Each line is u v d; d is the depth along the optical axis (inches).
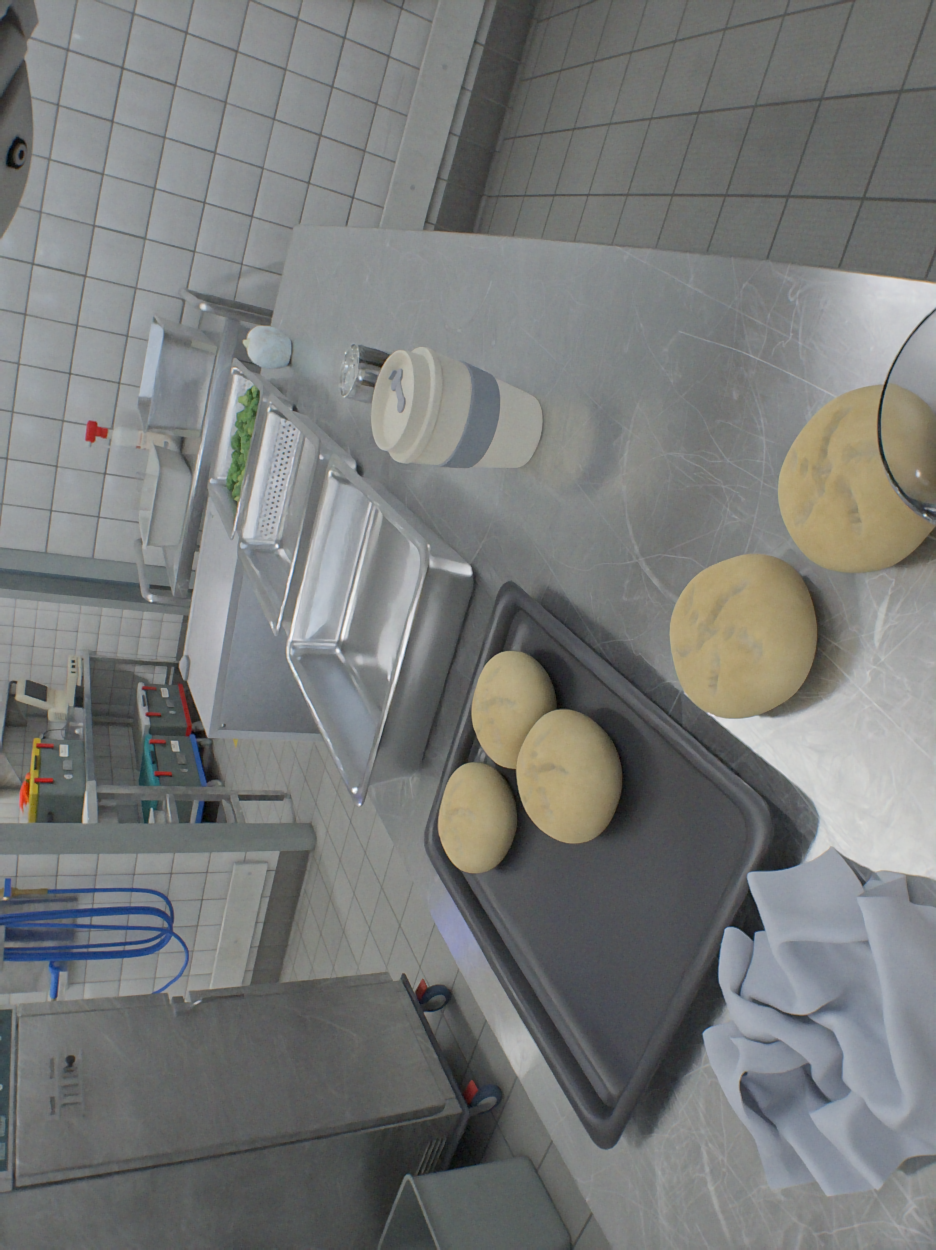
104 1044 74.06
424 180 106.39
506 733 23.79
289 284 58.81
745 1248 16.15
